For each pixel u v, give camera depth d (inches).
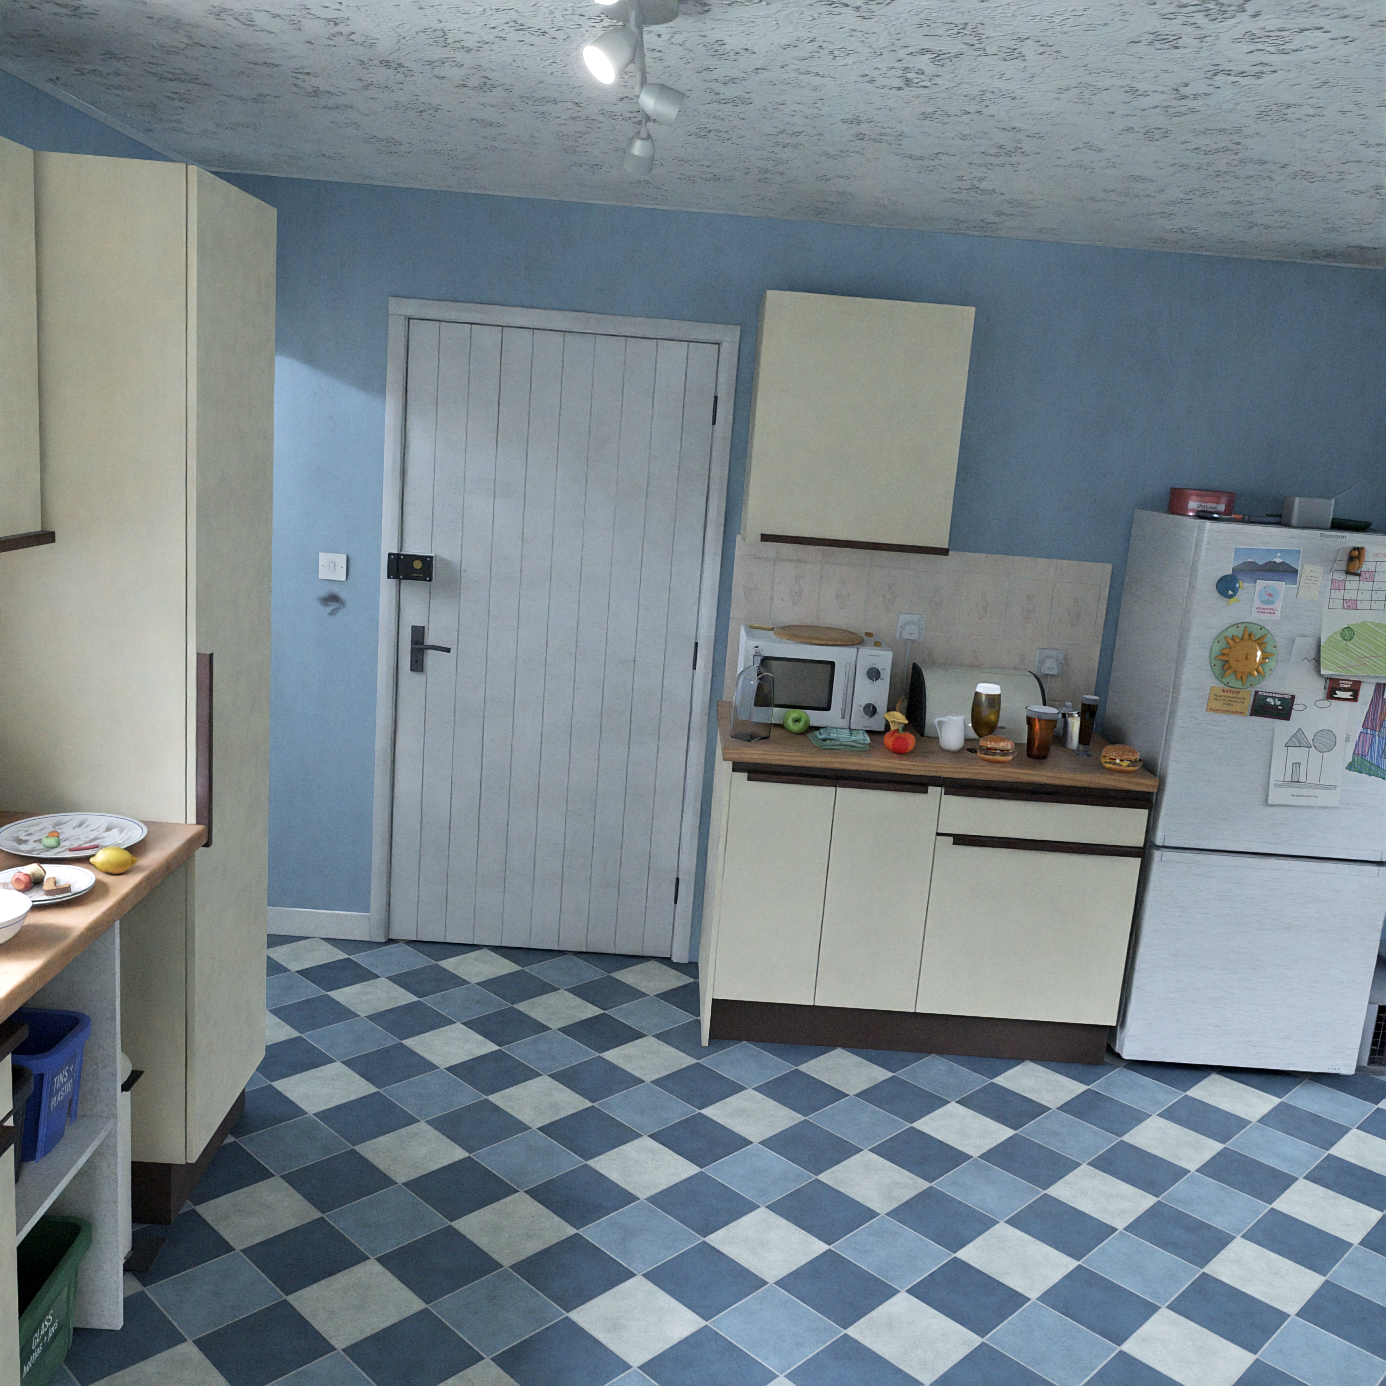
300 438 162.57
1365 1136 144.48
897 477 152.38
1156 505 165.56
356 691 169.07
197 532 101.12
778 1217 120.90
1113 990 152.28
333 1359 98.57
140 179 95.60
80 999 94.30
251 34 95.56
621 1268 111.83
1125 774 147.23
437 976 166.21
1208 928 151.30
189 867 106.24
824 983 151.65
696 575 166.69
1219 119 97.63
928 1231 120.59
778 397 150.39
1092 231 150.12
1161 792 148.87
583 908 175.47
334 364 160.84
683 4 80.92
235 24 93.28
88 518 100.46
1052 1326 108.81
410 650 168.16
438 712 169.84
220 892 113.03
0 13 95.32
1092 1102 147.21
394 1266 109.74
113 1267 98.65
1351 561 142.24
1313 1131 144.66
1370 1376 105.82
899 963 151.27
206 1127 113.95
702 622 167.38
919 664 165.13
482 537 165.38
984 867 149.06
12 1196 78.51
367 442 162.77
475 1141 129.44
